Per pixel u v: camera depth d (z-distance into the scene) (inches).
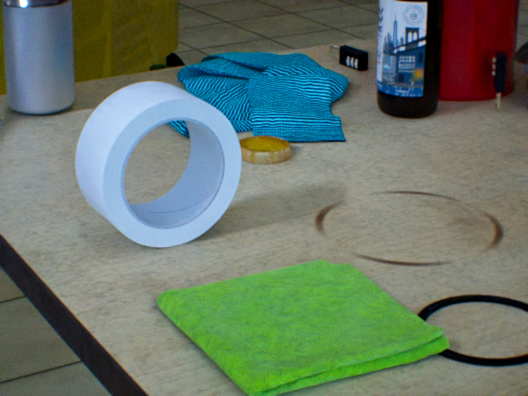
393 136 41.94
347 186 37.46
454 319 29.21
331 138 41.38
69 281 31.04
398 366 27.08
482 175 38.45
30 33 42.42
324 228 34.40
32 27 42.34
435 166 39.18
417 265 32.06
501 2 44.95
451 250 33.01
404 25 42.30
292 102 43.79
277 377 25.65
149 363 27.14
